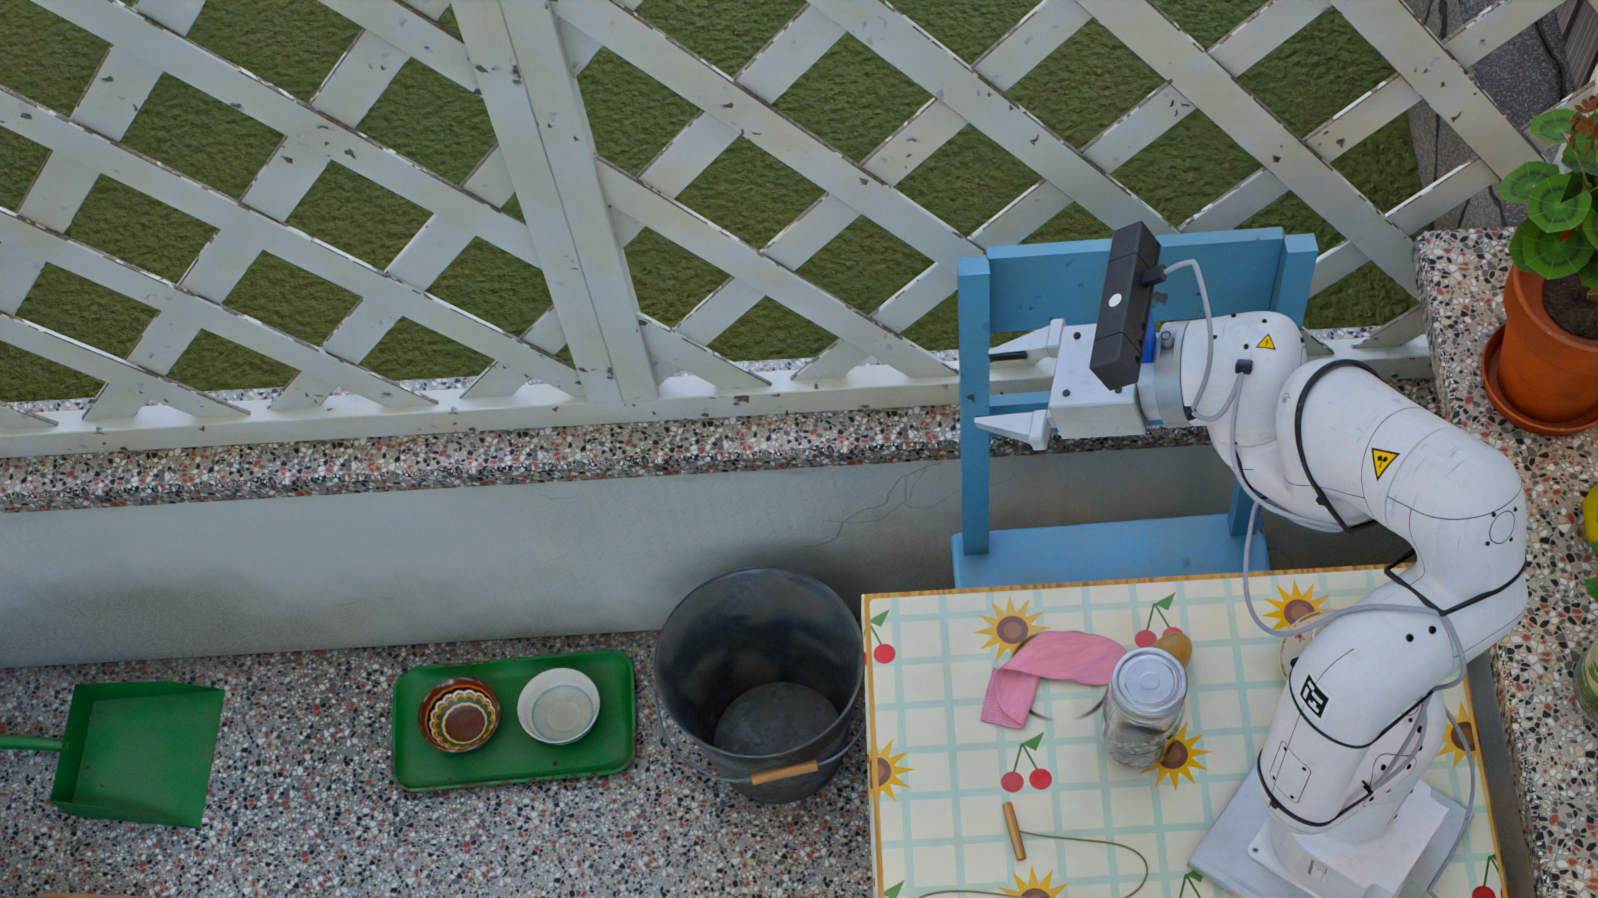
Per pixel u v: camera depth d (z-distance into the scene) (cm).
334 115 164.1
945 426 210.1
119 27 152.3
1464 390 173.0
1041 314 174.3
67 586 230.3
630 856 239.6
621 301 189.3
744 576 226.9
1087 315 174.9
